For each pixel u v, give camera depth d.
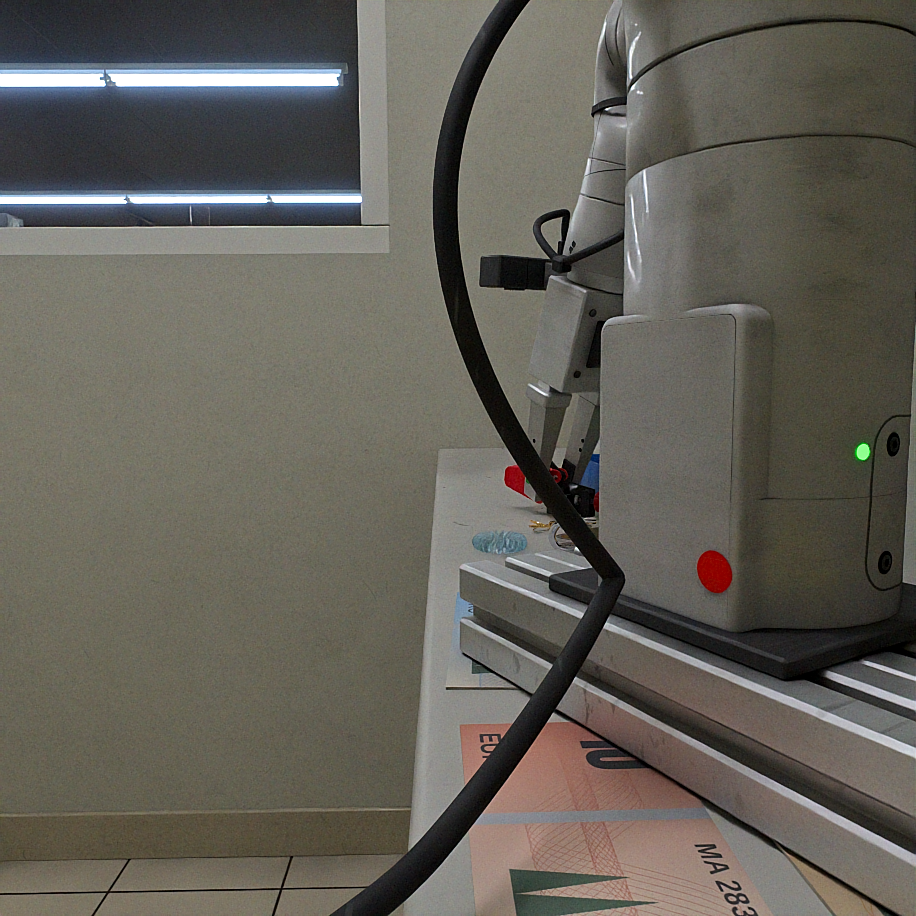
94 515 1.337
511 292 1.309
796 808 0.188
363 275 1.302
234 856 1.394
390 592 1.360
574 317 0.582
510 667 0.297
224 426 1.325
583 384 0.610
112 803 1.392
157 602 1.355
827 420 0.216
